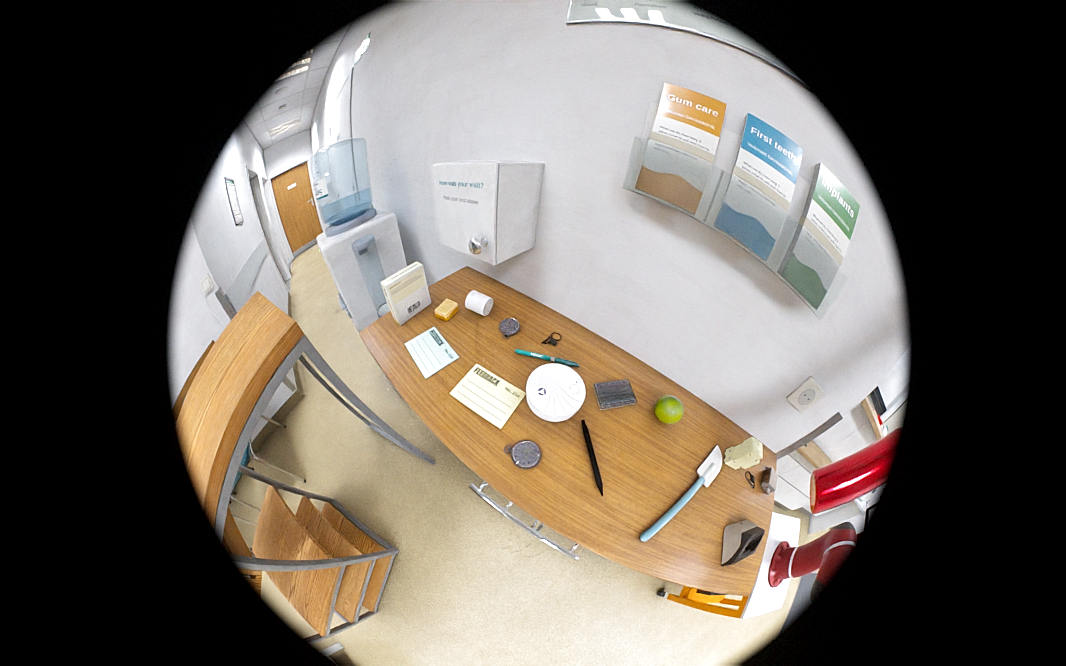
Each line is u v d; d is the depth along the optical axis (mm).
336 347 1296
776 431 307
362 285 641
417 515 754
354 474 787
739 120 97
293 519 250
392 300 424
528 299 593
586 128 250
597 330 531
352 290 610
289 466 624
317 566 156
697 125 140
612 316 480
